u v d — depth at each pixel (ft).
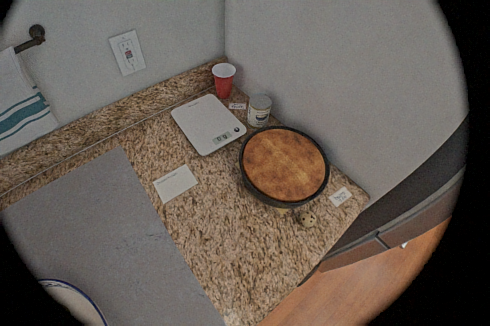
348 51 1.353
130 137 2.153
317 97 1.751
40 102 1.382
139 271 1.368
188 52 2.238
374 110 1.388
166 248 1.477
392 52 1.129
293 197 1.571
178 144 2.096
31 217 1.564
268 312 1.230
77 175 1.852
